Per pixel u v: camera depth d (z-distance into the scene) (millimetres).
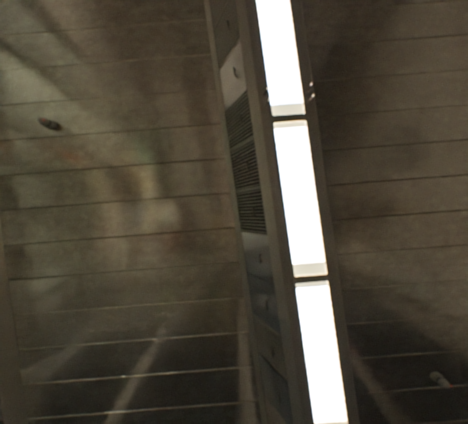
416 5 1007
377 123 1006
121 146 1007
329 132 1006
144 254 1006
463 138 1006
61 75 1006
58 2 1008
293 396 764
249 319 989
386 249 1006
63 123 1008
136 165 1014
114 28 1007
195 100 1007
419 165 1006
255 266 891
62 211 1007
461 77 1007
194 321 1007
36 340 1007
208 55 1008
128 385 1006
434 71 1007
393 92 1007
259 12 730
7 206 1006
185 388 1006
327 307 730
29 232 1007
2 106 1006
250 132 805
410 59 1006
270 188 736
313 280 723
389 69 1006
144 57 1007
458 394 1008
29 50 1007
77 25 1006
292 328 734
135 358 1006
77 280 1006
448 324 1006
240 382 1006
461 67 1006
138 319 1007
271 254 777
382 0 1007
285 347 771
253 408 1006
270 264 795
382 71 1006
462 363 1006
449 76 1007
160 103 1008
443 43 1007
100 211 1007
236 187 979
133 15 1006
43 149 1007
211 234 1005
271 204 742
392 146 1005
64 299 1005
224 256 1007
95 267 1006
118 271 1014
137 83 1007
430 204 1007
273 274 781
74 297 1005
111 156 1006
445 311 1007
